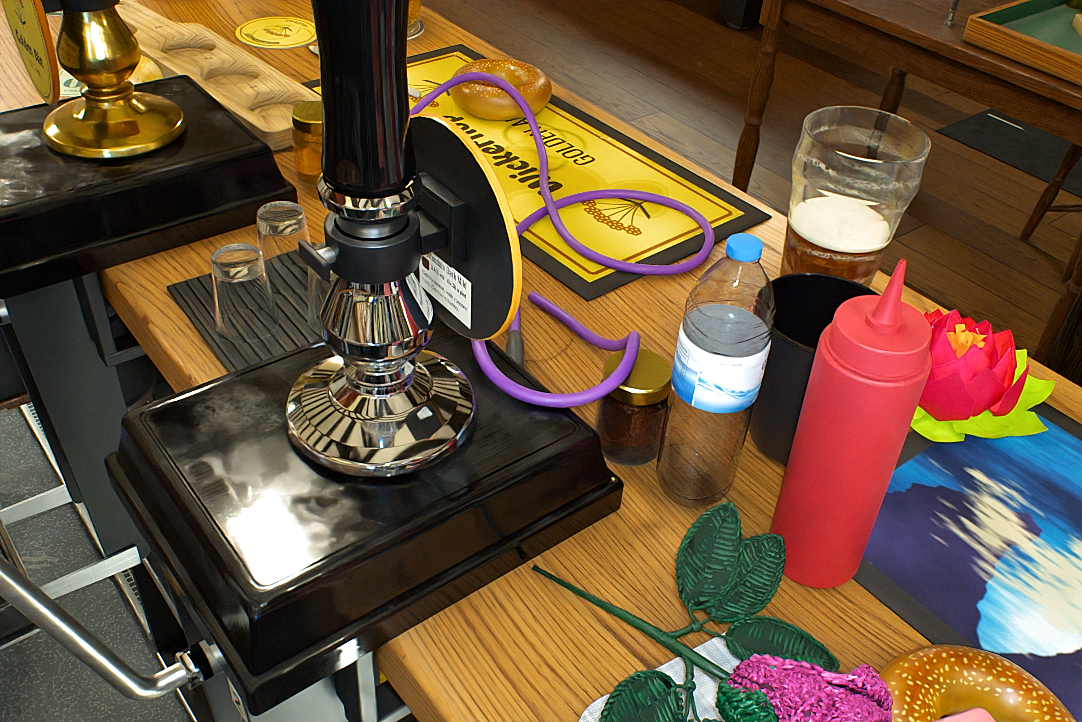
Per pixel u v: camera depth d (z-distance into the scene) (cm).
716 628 53.6
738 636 51.1
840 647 53.2
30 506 101.3
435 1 425.5
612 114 350.0
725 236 84.7
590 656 51.7
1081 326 207.0
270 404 56.3
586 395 57.4
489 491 52.5
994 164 338.3
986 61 217.2
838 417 48.0
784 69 391.5
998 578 57.3
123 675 53.7
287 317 71.7
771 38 265.2
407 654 51.2
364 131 43.3
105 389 85.9
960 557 58.3
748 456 64.2
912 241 295.4
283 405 56.3
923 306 78.7
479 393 58.2
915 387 46.4
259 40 111.0
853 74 391.9
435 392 55.1
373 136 43.5
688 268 80.0
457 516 51.6
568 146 95.7
